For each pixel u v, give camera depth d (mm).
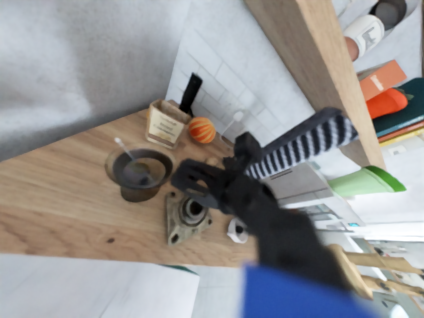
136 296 237
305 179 364
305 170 380
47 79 153
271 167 214
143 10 210
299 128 175
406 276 1850
